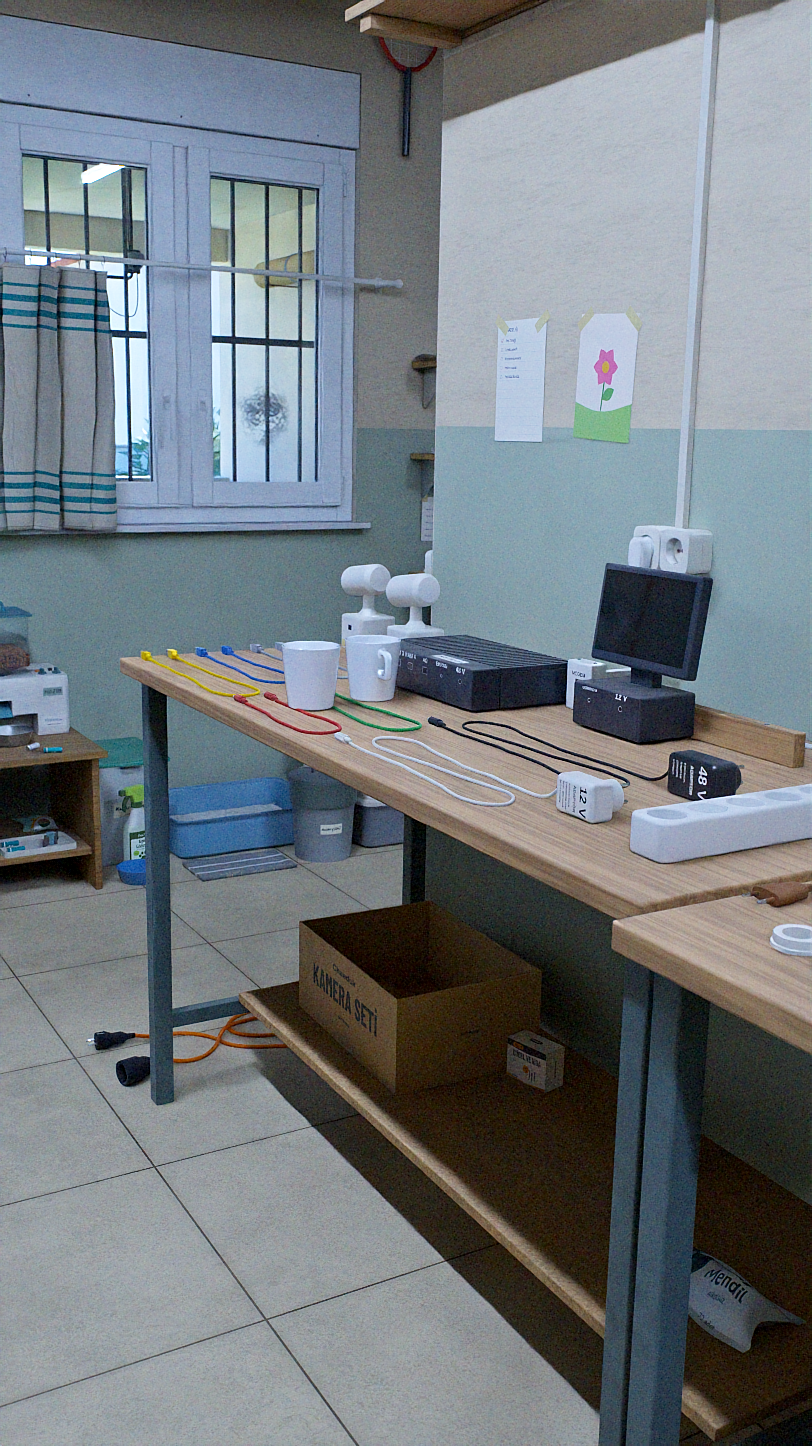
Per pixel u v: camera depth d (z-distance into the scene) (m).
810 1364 1.612
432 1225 2.232
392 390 4.571
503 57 2.389
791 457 1.889
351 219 4.412
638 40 2.083
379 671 2.079
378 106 4.351
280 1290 2.055
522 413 2.431
